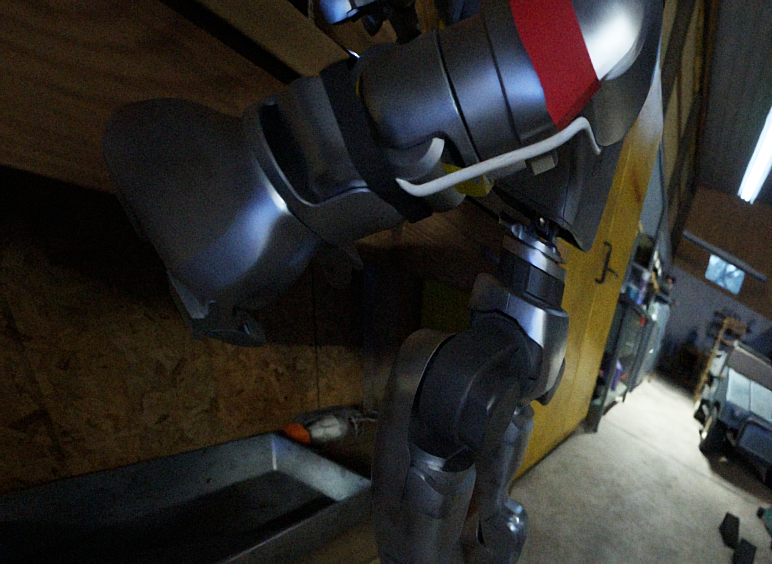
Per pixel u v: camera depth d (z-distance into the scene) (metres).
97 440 0.571
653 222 4.583
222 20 0.222
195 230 0.177
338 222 0.194
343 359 0.948
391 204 0.200
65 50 0.184
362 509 0.671
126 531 0.485
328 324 0.876
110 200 0.506
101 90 0.198
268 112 0.182
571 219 0.327
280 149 0.188
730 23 4.080
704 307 9.170
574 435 2.244
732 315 8.848
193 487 0.563
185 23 0.218
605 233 1.382
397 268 0.428
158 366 0.610
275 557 0.519
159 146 0.168
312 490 0.687
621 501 1.777
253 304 0.208
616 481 1.954
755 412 3.035
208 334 0.221
